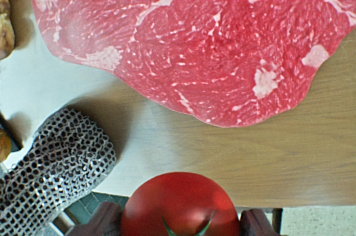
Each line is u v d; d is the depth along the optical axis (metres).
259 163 0.218
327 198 0.208
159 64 0.179
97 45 0.192
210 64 0.163
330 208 1.145
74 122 0.264
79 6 0.174
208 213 0.093
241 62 0.153
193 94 0.184
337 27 0.116
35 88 0.290
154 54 0.176
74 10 0.178
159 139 0.251
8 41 0.233
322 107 0.163
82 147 0.255
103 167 0.272
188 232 0.092
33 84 0.287
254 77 0.156
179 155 0.253
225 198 0.103
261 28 0.135
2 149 0.385
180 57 0.168
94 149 0.265
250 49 0.146
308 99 0.165
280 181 0.220
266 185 0.230
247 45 0.145
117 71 0.199
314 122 0.173
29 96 0.307
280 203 0.237
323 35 0.122
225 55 0.155
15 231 0.191
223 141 0.220
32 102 0.312
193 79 0.176
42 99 0.297
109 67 0.200
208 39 0.153
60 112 0.270
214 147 0.228
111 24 0.175
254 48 0.144
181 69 0.174
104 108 0.257
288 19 0.126
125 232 0.098
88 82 0.244
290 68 0.142
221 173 0.244
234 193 0.254
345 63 0.138
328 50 0.125
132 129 0.258
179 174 0.108
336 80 0.148
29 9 0.218
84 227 0.086
